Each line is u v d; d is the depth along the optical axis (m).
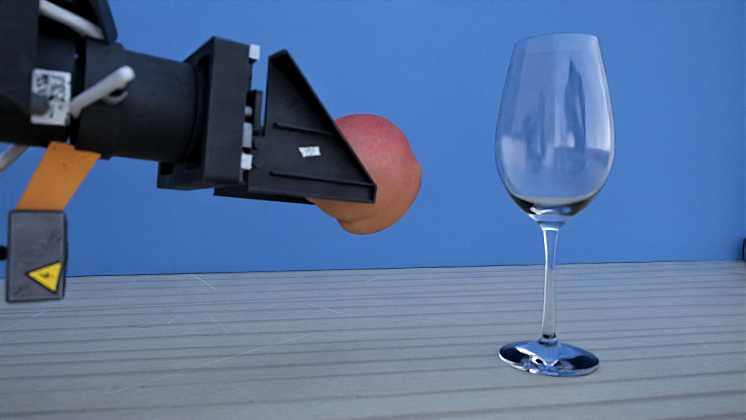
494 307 0.547
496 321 0.496
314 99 0.296
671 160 0.825
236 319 0.496
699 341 0.442
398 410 0.311
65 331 0.456
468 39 0.756
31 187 0.253
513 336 0.451
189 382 0.349
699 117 0.828
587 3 0.784
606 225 0.813
